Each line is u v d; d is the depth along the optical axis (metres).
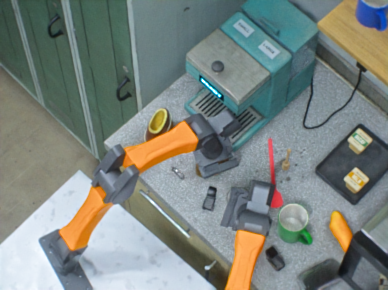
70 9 2.897
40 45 3.376
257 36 2.686
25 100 3.979
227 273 3.010
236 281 2.289
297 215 2.765
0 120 3.944
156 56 2.837
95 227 2.619
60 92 3.585
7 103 3.974
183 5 2.737
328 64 2.990
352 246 2.497
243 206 2.523
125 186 2.462
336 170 2.853
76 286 2.739
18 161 3.872
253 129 2.872
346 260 2.592
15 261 2.779
